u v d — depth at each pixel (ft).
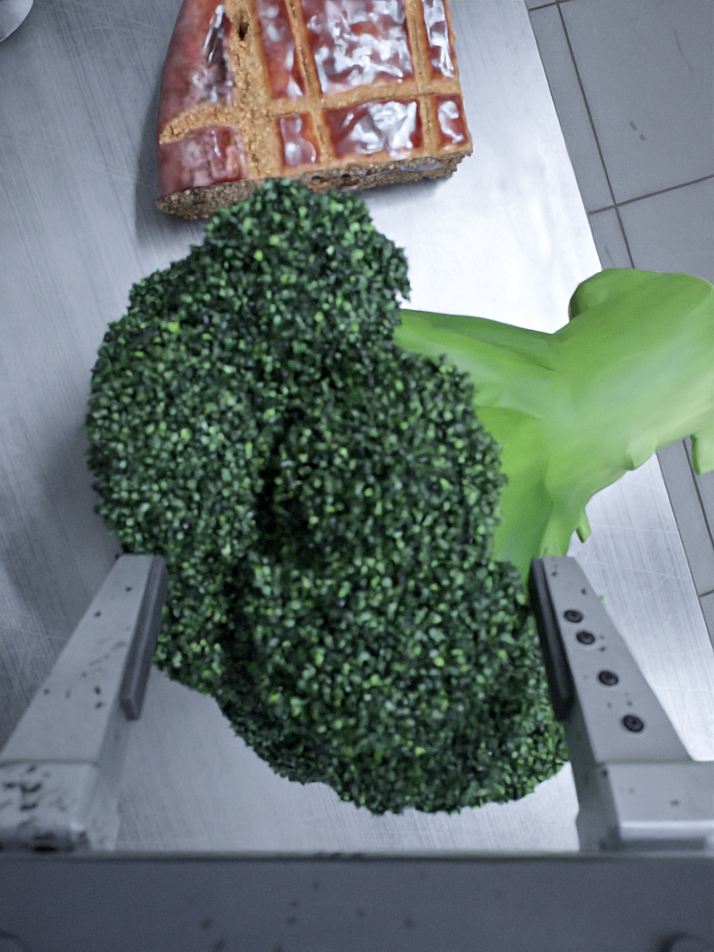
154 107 0.923
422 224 0.973
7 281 0.908
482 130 0.979
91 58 0.911
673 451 4.022
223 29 0.825
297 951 0.315
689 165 3.972
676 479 4.030
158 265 0.931
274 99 0.836
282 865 0.339
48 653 0.931
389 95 0.866
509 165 0.986
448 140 0.880
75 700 0.433
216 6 0.820
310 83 0.849
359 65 0.853
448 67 0.872
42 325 0.915
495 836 1.019
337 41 0.846
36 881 0.334
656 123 3.938
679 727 1.049
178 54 0.823
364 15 0.849
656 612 1.038
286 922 0.323
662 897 0.331
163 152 0.829
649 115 3.931
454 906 0.328
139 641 0.473
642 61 3.915
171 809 0.959
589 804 0.408
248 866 0.339
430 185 0.973
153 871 0.337
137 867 0.338
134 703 0.451
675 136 3.955
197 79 0.822
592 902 0.329
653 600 1.037
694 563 4.063
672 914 0.326
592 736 0.417
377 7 0.851
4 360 0.911
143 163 0.924
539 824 1.027
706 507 4.060
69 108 0.910
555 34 3.847
